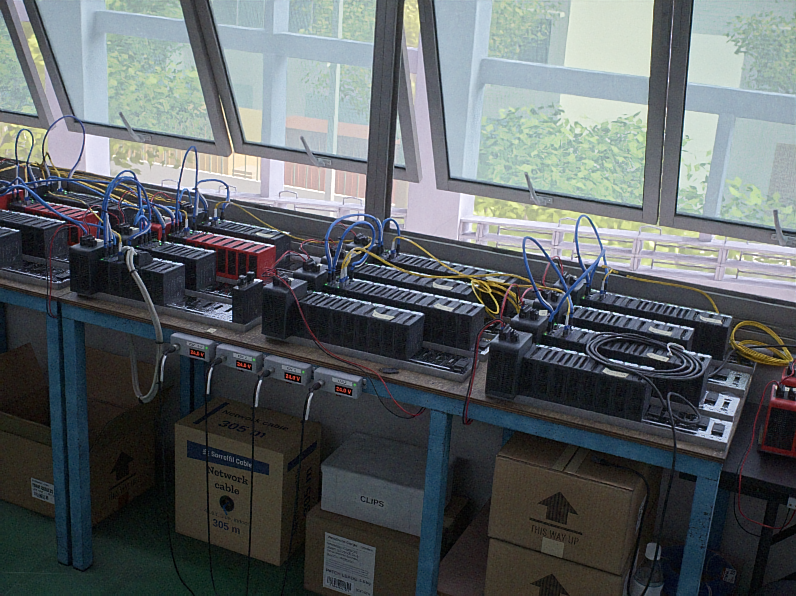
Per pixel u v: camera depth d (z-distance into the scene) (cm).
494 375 217.8
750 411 249.1
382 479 270.2
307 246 301.7
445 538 275.8
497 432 293.0
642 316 258.1
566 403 214.9
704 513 205.9
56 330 265.5
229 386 328.5
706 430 208.0
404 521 270.7
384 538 269.5
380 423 308.5
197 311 253.3
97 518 308.9
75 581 282.0
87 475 279.2
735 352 249.5
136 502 322.6
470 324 238.5
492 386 217.0
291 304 239.1
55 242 287.2
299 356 235.9
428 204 435.1
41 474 307.8
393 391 228.3
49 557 291.8
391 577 272.0
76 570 286.8
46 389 342.0
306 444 295.9
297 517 299.7
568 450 226.8
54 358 268.5
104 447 305.3
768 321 256.7
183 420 298.6
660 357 220.7
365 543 272.6
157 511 318.5
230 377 327.3
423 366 230.2
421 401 226.0
